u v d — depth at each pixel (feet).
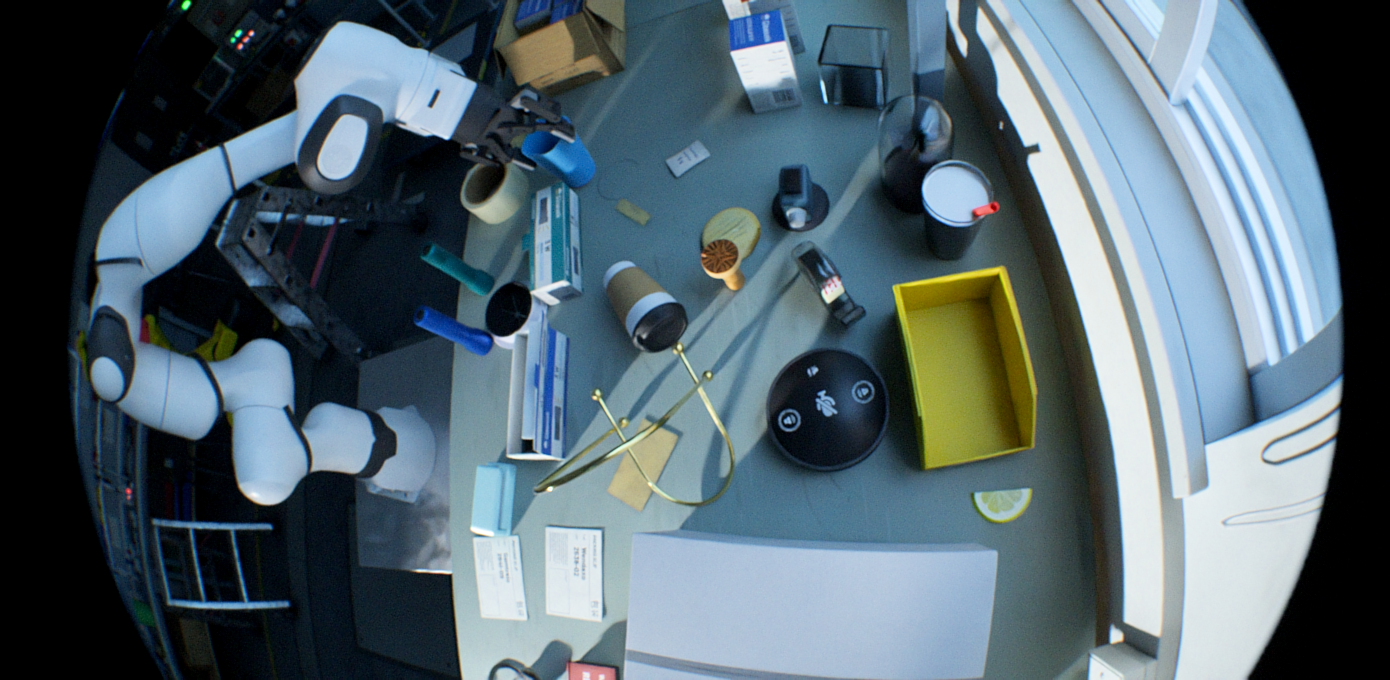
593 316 2.122
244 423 1.767
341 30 1.192
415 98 1.481
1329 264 2.482
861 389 1.621
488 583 1.924
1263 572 0.434
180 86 9.634
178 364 1.424
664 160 2.248
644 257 2.127
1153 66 0.898
